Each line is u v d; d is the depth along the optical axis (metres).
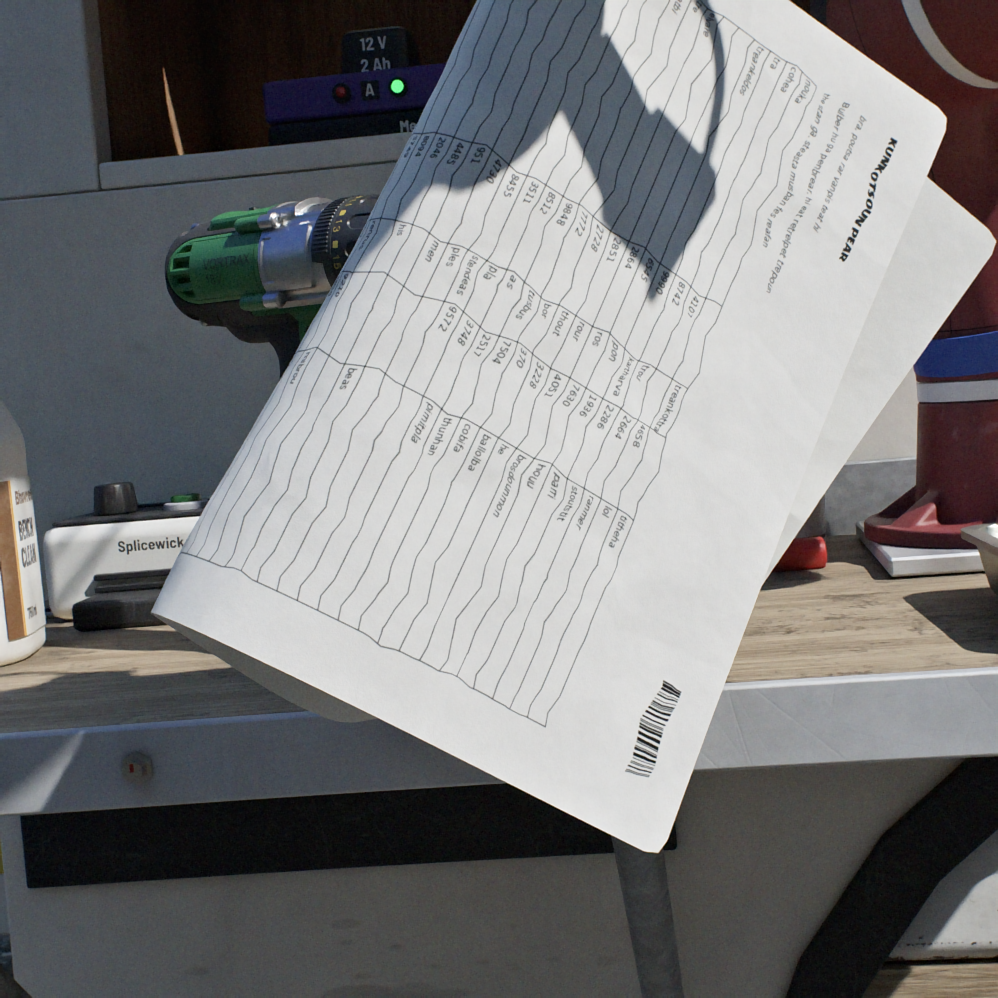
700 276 0.607
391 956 1.205
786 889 1.169
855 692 0.643
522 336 0.572
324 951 1.211
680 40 0.615
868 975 1.160
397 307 0.564
